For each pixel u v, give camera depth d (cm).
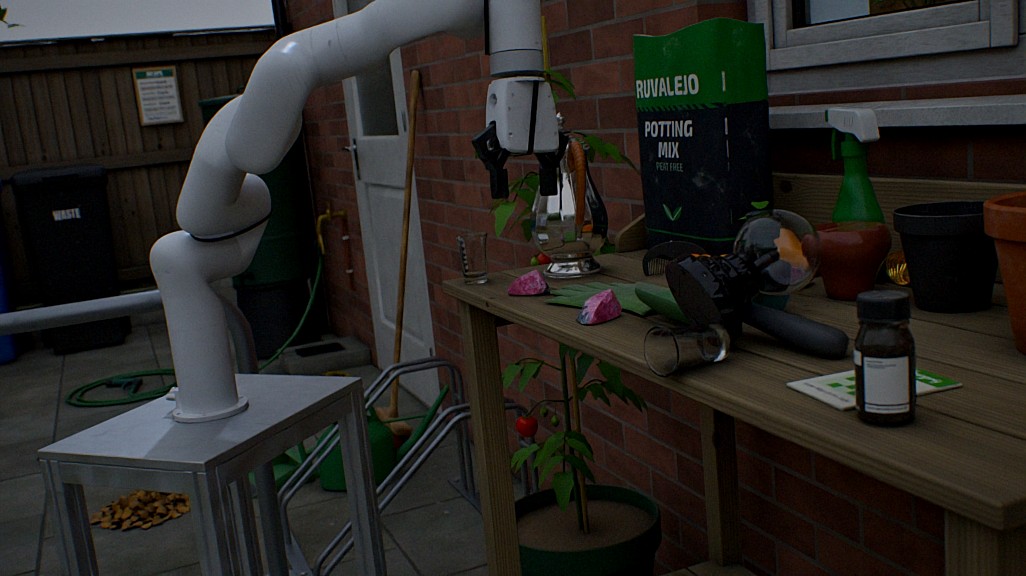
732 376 93.3
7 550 286.4
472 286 152.4
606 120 214.9
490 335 157.4
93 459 153.4
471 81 285.5
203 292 162.9
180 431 160.6
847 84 160.4
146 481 150.1
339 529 278.6
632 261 160.7
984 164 125.4
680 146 148.8
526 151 137.5
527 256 268.0
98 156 589.4
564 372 196.9
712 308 98.8
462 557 253.9
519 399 291.2
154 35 592.1
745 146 143.0
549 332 122.5
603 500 217.0
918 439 73.3
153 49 592.8
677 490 212.3
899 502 149.6
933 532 144.1
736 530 181.8
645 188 161.7
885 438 74.1
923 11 143.7
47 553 281.7
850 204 127.0
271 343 486.2
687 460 206.3
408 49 334.7
